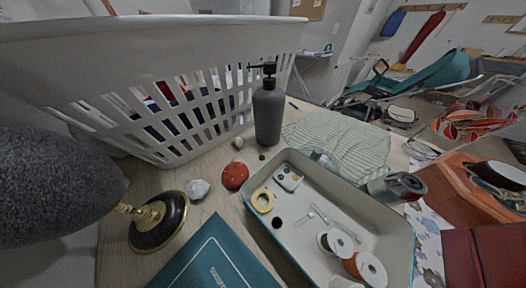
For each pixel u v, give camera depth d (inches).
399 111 76.19
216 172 10.24
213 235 6.64
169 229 6.90
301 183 9.13
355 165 9.99
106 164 4.11
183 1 34.23
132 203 8.57
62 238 5.76
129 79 5.27
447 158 7.70
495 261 4.35
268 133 10.50
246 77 9.75
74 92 4.41
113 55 4.53
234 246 6.27
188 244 6.39
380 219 6.40
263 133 10.64
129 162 11.42
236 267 5.69
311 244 6.53
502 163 6.52
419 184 5.66
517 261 3.91
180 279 5.44
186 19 5.18
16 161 2.37
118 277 5.85
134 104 5.95
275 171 9.32
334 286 5.04
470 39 68.40
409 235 5.04
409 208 7.61
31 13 15.69
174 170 10.55
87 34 3.84
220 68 7.83
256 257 6.17
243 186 6.84
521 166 46.19
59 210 2.94
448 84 34.30
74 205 3.20
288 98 20.28
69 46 3.74
